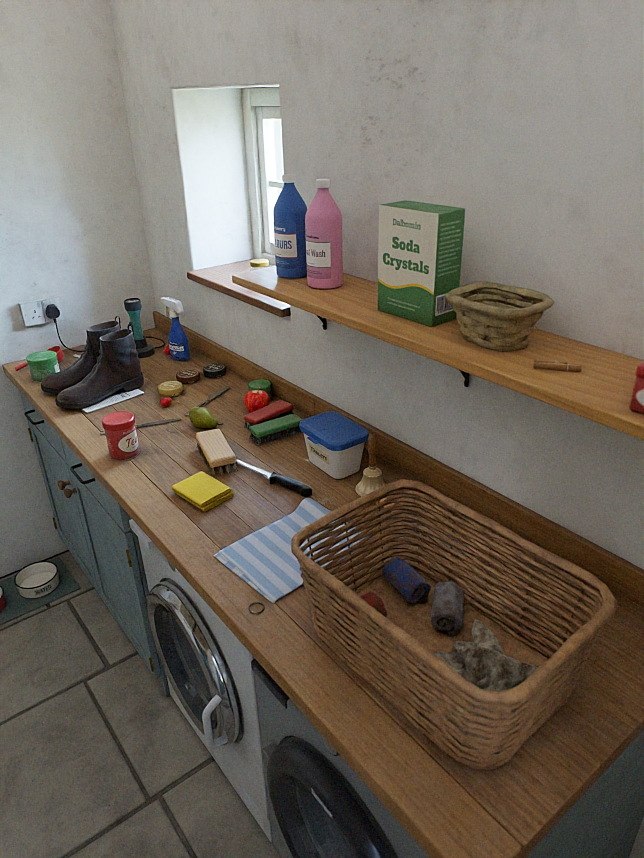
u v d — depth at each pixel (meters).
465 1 1.114
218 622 1.452
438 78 1.207
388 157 1.369
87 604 2.508
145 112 2.195
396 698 0.984
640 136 0.955
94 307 2.498
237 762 1.690
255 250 2.392
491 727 0.837
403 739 0.959
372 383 1.655
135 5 2.025
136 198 2.447
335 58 1.403
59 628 2.398
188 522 1.458
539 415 1.262
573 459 1.230
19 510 2.609
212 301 2.232
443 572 1.218
